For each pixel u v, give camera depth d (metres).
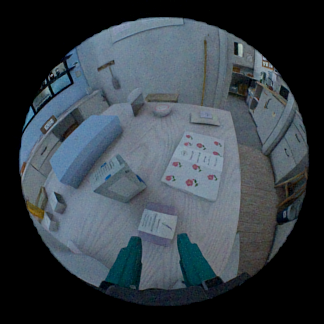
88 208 0.182
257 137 1.306
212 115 0.298
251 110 1.695
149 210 0.148
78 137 0.250
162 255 0.125
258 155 1.105
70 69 0.636
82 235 0.143
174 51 0.608
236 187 0.176
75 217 0.168
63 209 0.174
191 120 0.310
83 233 0.146
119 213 0.174
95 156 0.257
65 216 0.167
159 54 0.669
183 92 0.973
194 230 0.144
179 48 0.567
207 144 0.234
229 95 2.468
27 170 0.403
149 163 0.237
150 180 0.210
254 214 0.711
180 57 0.650
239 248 0.553
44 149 0.644
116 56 0.729
